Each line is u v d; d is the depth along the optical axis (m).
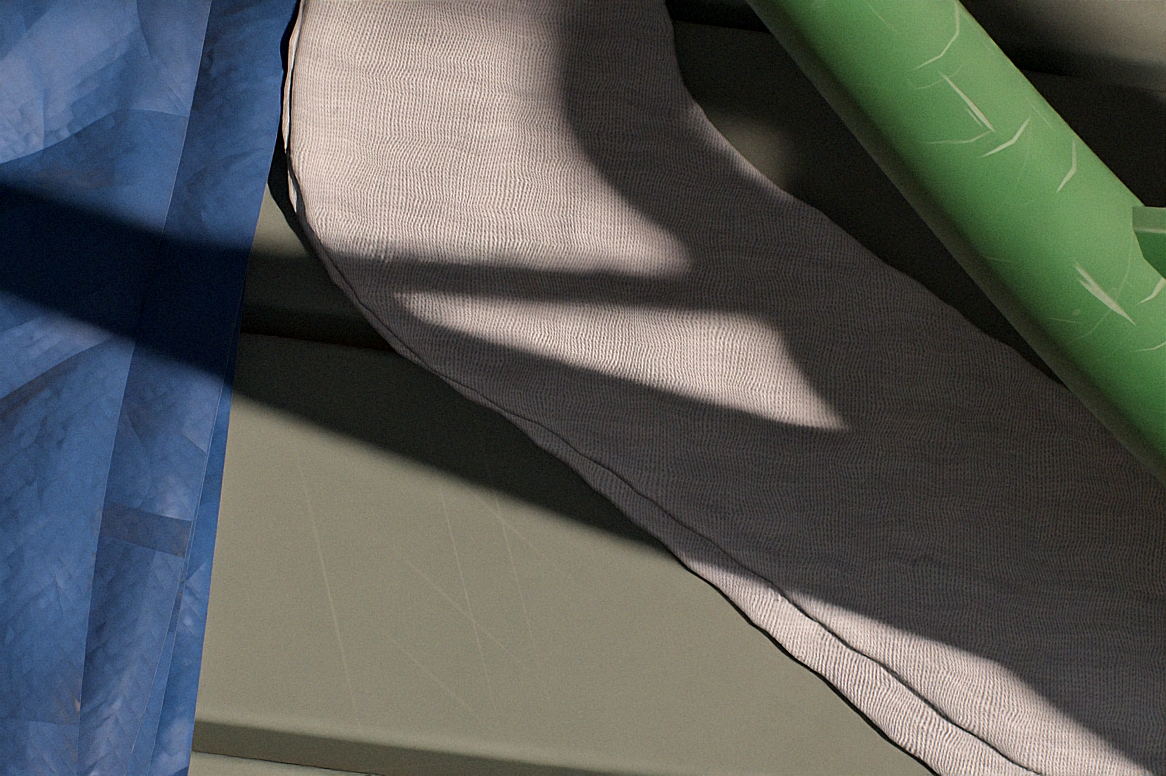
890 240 0.640
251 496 0.595
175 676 0.572
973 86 0.400
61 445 0.586
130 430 0.591
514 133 0.638
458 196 0.629
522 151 0.636
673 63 0.652
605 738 0.579
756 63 0.659
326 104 0.633
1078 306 0.432
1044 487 0.610
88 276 0.606
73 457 0.585
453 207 0.627
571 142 0.638
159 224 0.613
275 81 0.634
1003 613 0.595
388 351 0.615
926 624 0.592
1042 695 0.588
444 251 0.622
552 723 0.579
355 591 0.588
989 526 0.605
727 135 0.649
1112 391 0.449
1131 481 0.614
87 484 0.583
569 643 0.588
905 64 0.391
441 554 0.594
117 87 0.624
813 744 0.583
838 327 0.623
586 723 0.580
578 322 0.617
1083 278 0.428
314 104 0.632
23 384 0.592
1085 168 0.423
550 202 0.630
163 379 0.597
